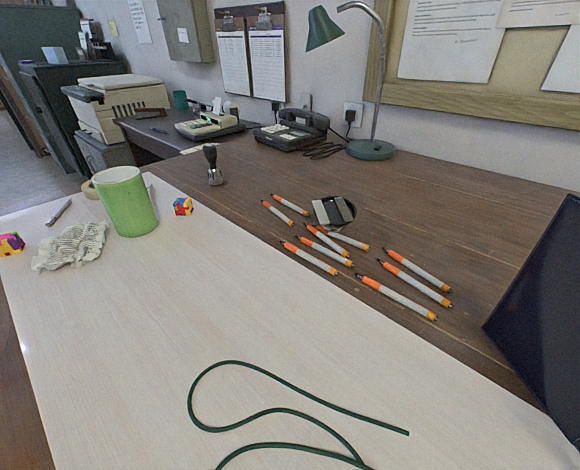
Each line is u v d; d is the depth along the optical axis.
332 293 0.438
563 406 0.277
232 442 0.279
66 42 2.392
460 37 0.737
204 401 0.311
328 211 0.545
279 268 0.486
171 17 1.433
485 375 0.331
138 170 0.535
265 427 0.290
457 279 0.461
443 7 0.733
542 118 0.686
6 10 2.093
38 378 0.334
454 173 0.806
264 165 0.873
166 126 1.414
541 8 0.618
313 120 0.986
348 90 1.041
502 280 0.457
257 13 1.142
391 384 0.323
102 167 1.835
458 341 0.368
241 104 1.496
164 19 1.461
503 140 0.789
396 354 0.354
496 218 0.609
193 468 0.263
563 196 0.686
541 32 0.640
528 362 0.313
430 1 0.746
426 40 0.790
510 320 0.333
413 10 0.780
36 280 0.469
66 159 2.524
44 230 0.591
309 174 0.812
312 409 0.303
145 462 0.267
